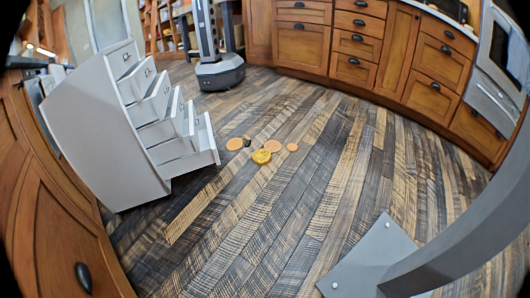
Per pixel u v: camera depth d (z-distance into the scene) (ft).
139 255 1.760
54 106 0.739
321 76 4.743
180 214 2.266
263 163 2.855
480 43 1.095
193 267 1.759
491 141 1.873
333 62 4.206
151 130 1.743
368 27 3.064
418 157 2.847
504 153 1.473
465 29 1.276
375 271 1.574
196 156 2.270
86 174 1.409
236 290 1.602
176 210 2.308
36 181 0.426
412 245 1.678
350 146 3.128
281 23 4.274
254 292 1.590
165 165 2.122
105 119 1.259
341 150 3.061
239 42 6.694
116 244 1.797
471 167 2.463
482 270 0.836
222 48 6.586
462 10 1.208
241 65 4.888
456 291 0.942
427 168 2.623
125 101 1.384
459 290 0.919
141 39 10.250
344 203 2.321
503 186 0.263
